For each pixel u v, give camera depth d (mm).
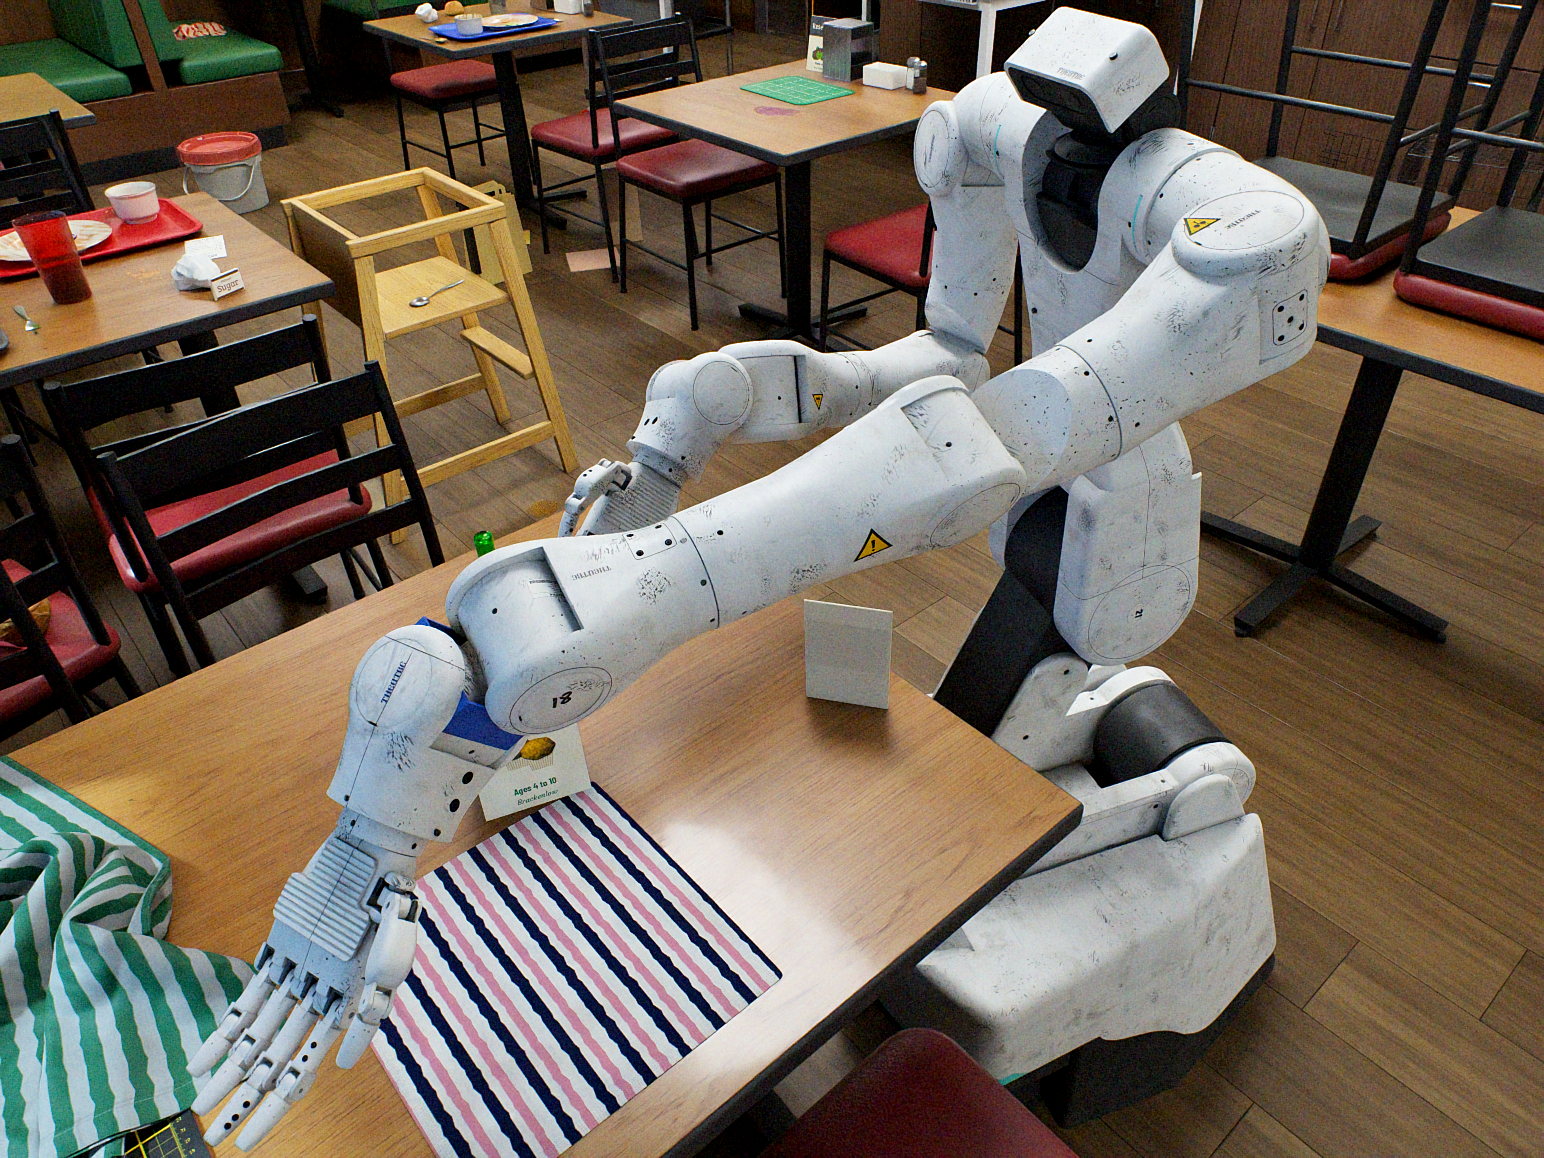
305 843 979
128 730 1101
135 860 965
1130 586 1129
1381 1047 1569
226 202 4624
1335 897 1775
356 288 2302
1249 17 4307
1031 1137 1012
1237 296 719
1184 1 1936
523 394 3264
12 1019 838
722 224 4424
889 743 1062
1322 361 3319
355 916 623
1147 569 1123
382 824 633
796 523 679
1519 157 1973
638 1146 758
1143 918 1314
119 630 2403
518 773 985
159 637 2230
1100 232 903
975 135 1058
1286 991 1643
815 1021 830
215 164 4499
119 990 834
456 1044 821
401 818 625
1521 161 1976
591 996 850
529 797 999
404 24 4131
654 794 1017
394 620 1234
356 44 6311
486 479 2878
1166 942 1328
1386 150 1783
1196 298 729
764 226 4396
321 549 1581
